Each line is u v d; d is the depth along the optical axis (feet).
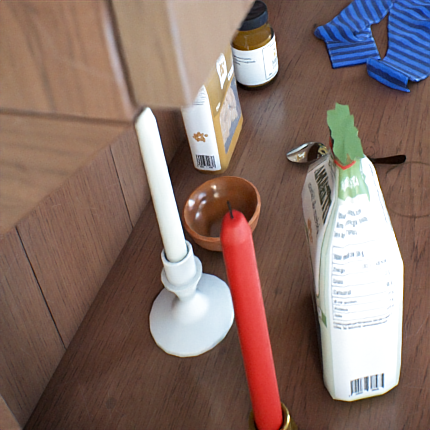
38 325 1.960
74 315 2.143
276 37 3.332
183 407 1.874
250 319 1.268
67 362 2.067
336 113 1.619
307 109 2.835
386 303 1.561
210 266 2.271
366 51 3.066
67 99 0.597
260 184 2.537
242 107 2.936
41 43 0.573
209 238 2.196
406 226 2.232
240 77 2.993
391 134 2.607
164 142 2.683
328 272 1.560
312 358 1.919
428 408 1.718
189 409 1.866
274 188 2.505
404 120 2.656
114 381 1.983
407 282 2.055
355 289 1.546
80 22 0.543
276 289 2.141
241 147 2.727
